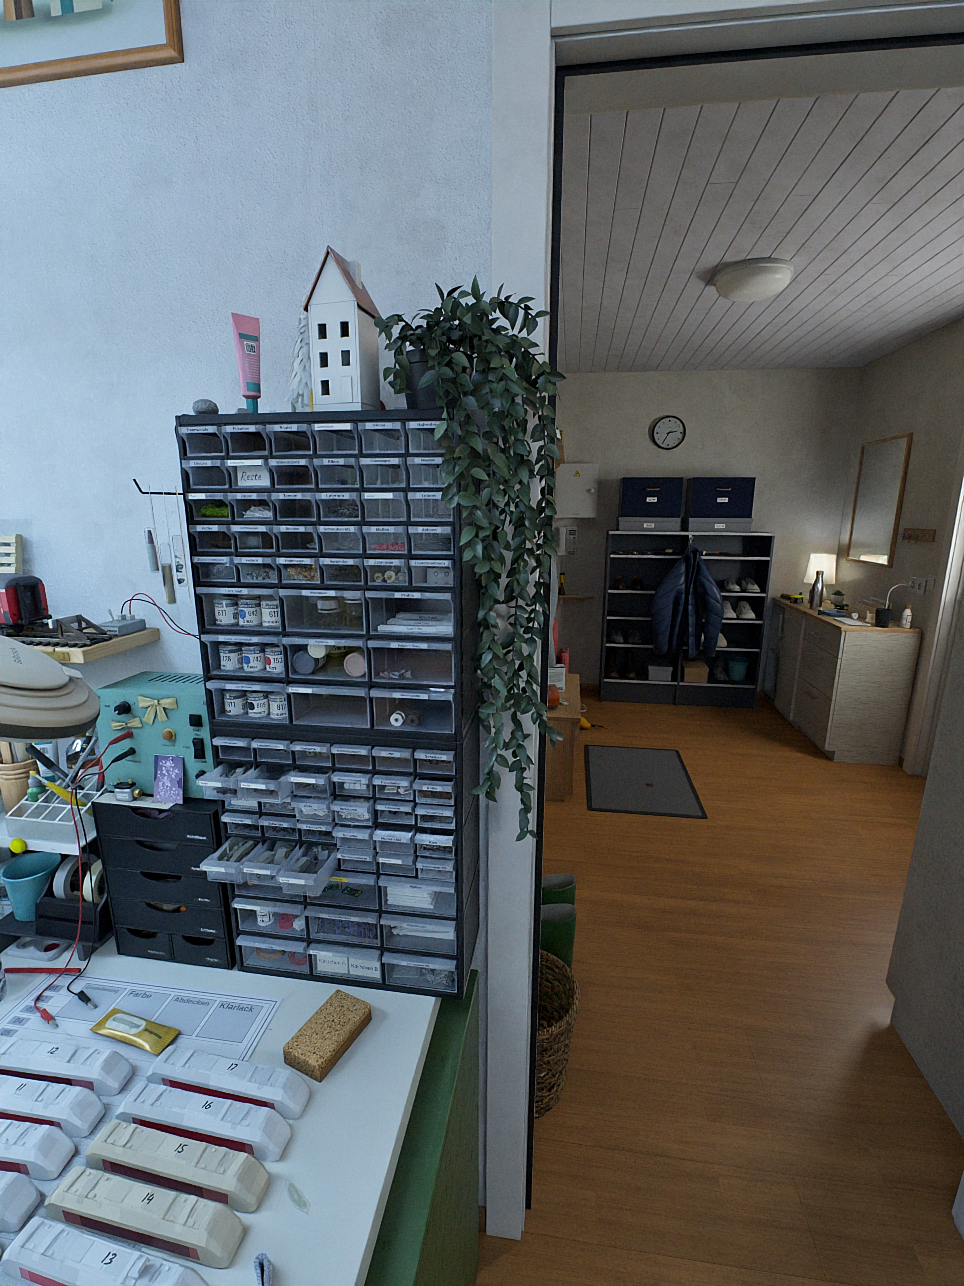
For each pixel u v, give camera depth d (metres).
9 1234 0.566
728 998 1.754
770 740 3.750
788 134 1.525
